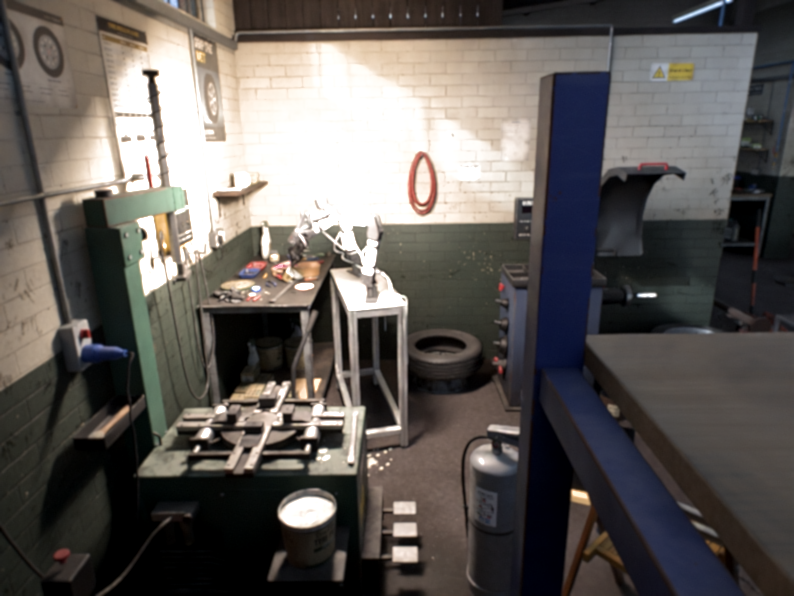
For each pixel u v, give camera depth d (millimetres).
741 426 305
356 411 2367
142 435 2122
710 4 6589
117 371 2041
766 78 7343
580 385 399
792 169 7142
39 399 1691
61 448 1797
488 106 3824
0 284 1534
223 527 2017
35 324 1678
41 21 1722
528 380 452
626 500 276
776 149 7132
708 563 236
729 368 377
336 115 3850
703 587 224
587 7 8158
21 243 1621
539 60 3733
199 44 3079
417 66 3750
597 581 2234
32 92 1675
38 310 1692
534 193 423
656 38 3686
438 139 3894
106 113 2099
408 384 3980
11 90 1585
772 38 7266
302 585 2095
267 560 2061
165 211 2171
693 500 270
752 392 343
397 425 3235
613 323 4302
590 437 332
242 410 2273
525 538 480
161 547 2049
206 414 2205
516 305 3381
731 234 7582
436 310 4281
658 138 3880
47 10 1755
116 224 1909
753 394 340
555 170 385
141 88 2378
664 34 3678
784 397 336
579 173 385
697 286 4206
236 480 1957
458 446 3196
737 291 6037
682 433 299
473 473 2038
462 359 3668
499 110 3832
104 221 1865
